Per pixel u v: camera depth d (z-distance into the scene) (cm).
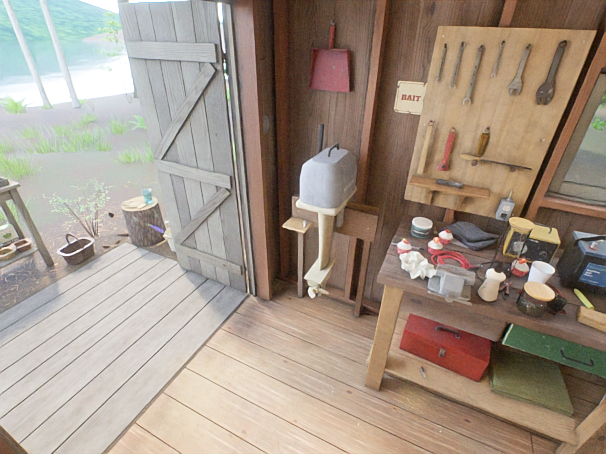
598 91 131.8
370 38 162.1
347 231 196.8
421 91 163.3
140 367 194.4
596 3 121.4
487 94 143.1
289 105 199.4
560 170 151.1
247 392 182.6
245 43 156.3
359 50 167.0
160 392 180.8
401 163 185.9
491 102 143.9
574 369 175.8
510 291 132.2
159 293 251.9
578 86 132.2
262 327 224.3
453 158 162.5
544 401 154.1
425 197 178.7
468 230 168.5
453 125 155.3
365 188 201.3
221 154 194.2
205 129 190.6
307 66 182.9
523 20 133.3
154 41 177.2
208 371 193.4
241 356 203.3
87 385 182.9
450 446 160.1
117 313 231.5
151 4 166.7
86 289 252.3
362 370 196.9
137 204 293.7
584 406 157.4
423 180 168.7
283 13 170.2
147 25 174.2
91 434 160.2
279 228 252.5
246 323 227.1
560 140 140.2
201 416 170.1
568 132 137.6
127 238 317.1
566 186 153.2
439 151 163.9
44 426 162.5
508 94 139.7
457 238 165.1
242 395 181.0
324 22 167.9
